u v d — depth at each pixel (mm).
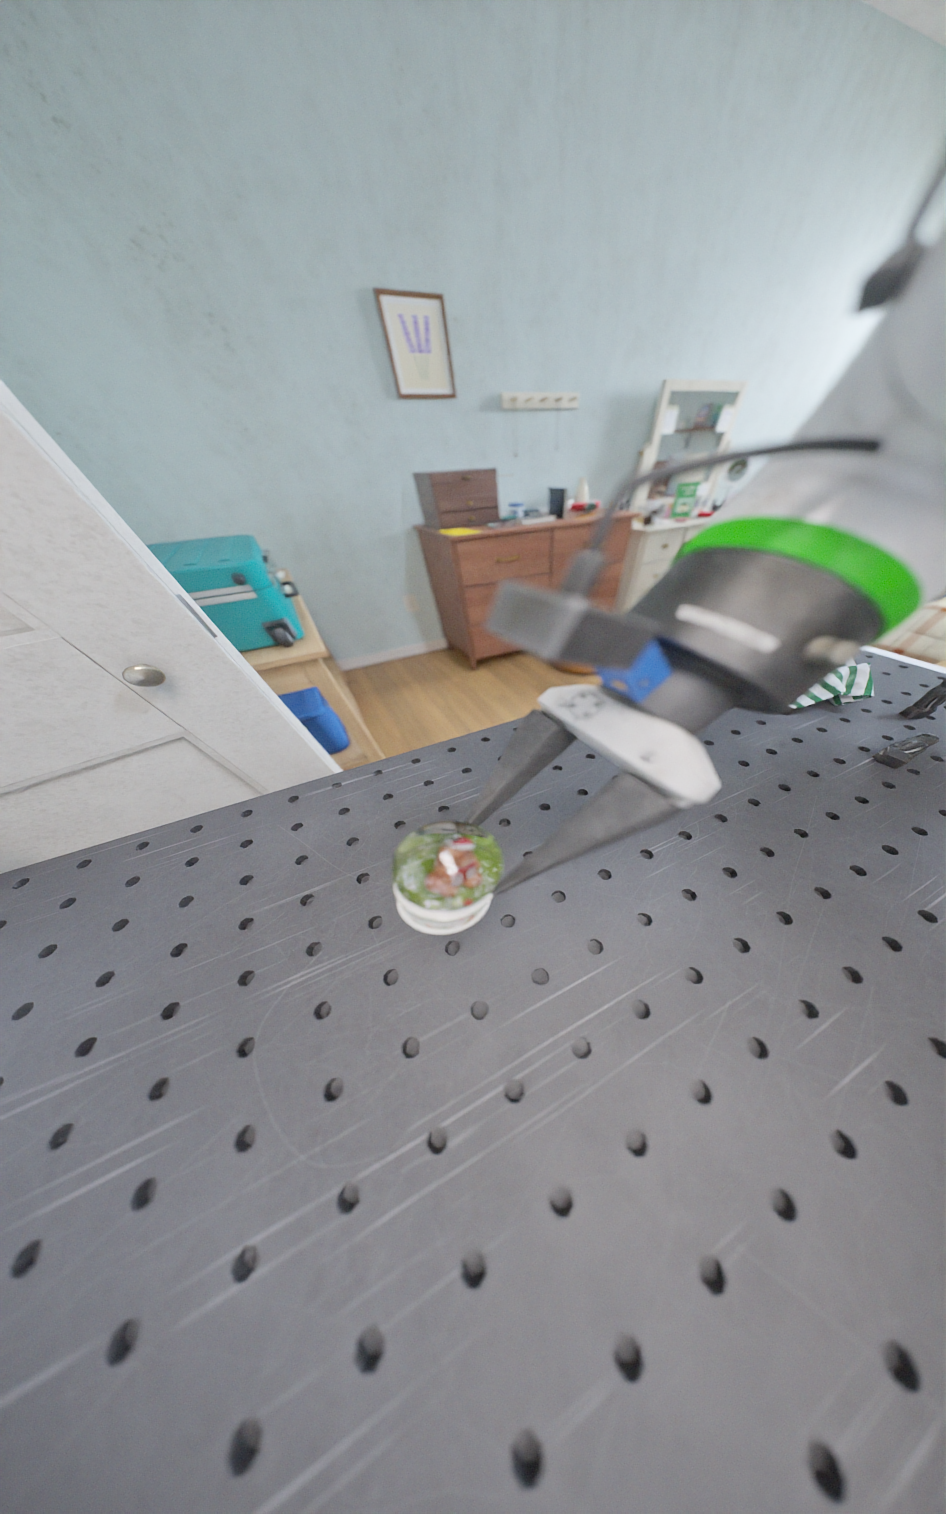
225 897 324
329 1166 197
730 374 1825
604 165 1169
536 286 1307
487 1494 133
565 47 992
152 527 1349
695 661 154
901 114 1378
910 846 334
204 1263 175
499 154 1072
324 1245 177
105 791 431
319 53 866
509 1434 141
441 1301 164
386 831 375
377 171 1010
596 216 1243
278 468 1375
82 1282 172
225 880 338
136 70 800
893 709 502
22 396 1036
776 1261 168
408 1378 151
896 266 88
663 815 162
